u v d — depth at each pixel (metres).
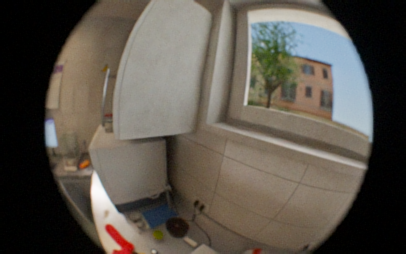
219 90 0.446
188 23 0.289
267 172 0.274
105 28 0.381
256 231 0.260
